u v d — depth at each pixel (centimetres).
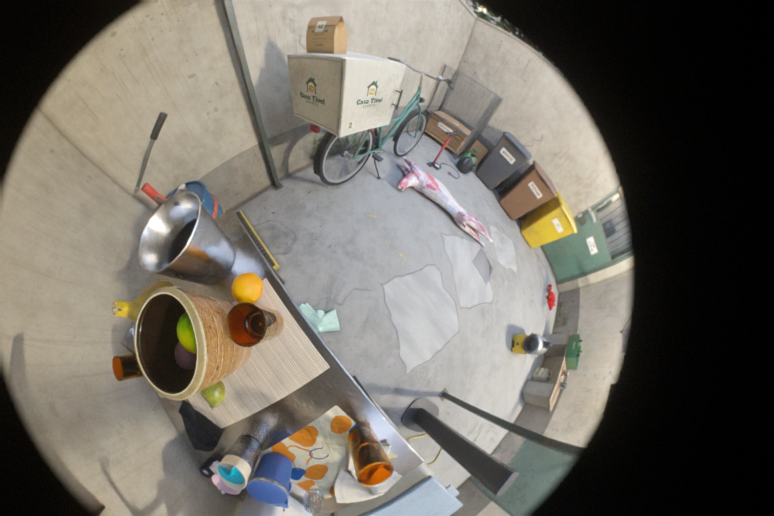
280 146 115.5
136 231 60.2
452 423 82.5
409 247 126.6
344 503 19.5
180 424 27.2
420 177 126.3
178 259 21.4
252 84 54.1
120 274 40.6
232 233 40.7
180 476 16.1
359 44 47.2
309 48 33.2
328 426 27.7
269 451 26.0
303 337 33.0
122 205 52.6
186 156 74.4
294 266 126.3
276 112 85.0
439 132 156.3
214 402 25.2
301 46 43.1
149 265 23.1
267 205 142.9
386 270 122.4
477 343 100.4
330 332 112.8
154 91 28.5
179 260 21.8
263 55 42.1
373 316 114.1
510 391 78.3
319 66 37.7
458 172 154.2
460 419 82.2
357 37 40.9
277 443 26.7
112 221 42.9
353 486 21.0
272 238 133.4
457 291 114.3
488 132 108.7
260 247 123.5
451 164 158.5
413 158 158.5
